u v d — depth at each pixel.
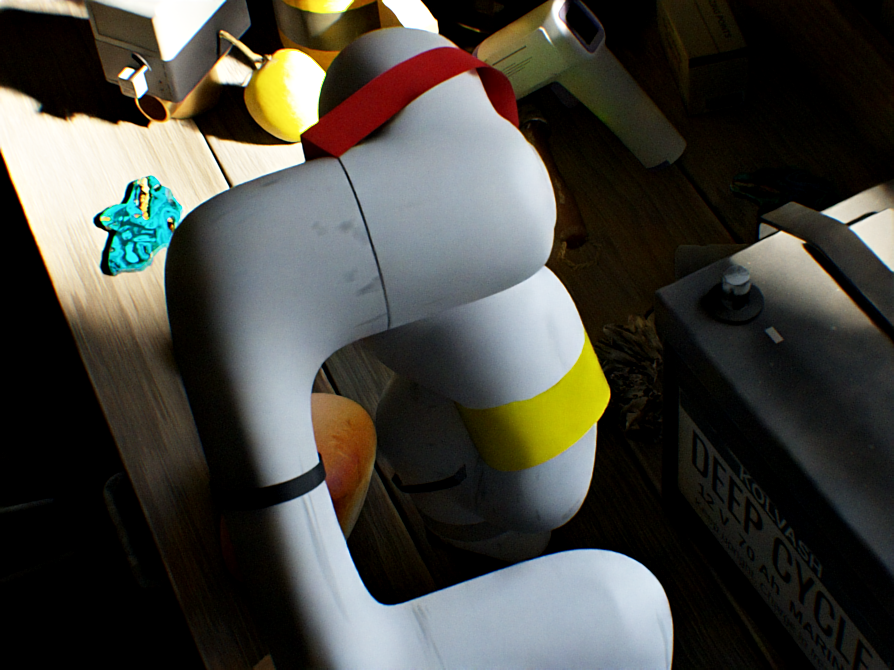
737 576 1.086
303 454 0.764
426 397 0.977
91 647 2.157
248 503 0.754
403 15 1.344
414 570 1.144
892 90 1.286
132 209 1.367
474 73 0.822
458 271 0.765
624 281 1.287
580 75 1.306
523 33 1.304
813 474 0.922
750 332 0.986
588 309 1.273
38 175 1.410
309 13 1.395
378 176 0.758
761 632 1.093
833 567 0.945
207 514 1.185
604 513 1.160
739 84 1.373
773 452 0.948
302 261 0.746
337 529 0.782
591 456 0.975
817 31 1.364
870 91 1.319
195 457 1.217
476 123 0.777
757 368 0.970
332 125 0.786
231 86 1.458
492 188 0.759
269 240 0.746
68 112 1.456
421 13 1.343
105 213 1.367
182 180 1.392
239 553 0.778
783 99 1.393
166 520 1.185
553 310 0.895
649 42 1.449
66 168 1.413
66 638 2.169
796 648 1.044
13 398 1.752
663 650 0.805
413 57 0.815
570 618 0.785
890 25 1.292
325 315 0.755
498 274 0.775
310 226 0.748
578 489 0.973
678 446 1.086
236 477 0.756
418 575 1.141
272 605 0.766
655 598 0.803
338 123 0.787
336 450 1.146
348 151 0.776
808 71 1.404
